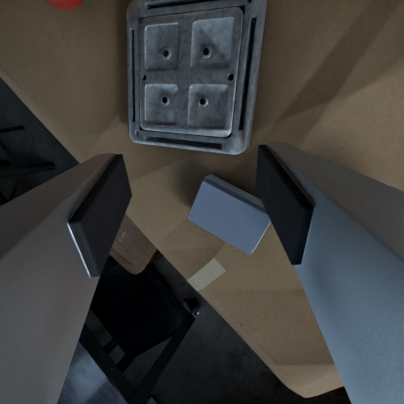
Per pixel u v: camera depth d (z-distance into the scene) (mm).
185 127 280
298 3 226
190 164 315
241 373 1556
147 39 273
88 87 351
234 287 337
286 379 343
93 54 333
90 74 343
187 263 360
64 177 52
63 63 358
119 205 63
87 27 326
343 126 236
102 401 1038
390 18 203
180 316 1377
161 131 294
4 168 1537
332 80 230
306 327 308
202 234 336
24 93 411
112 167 61
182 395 1858
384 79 215
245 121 251
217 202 281
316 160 51
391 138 223
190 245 349
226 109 256
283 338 326
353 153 239
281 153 58
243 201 270
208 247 337
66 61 355
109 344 1793
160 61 273
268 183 60
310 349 313
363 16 210
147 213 367
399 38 204
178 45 260
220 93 255
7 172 1539
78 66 348
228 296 345
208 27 243
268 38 243
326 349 304
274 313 321
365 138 232
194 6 242
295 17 230
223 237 290
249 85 240
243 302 337
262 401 1544
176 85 273
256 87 254
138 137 310
